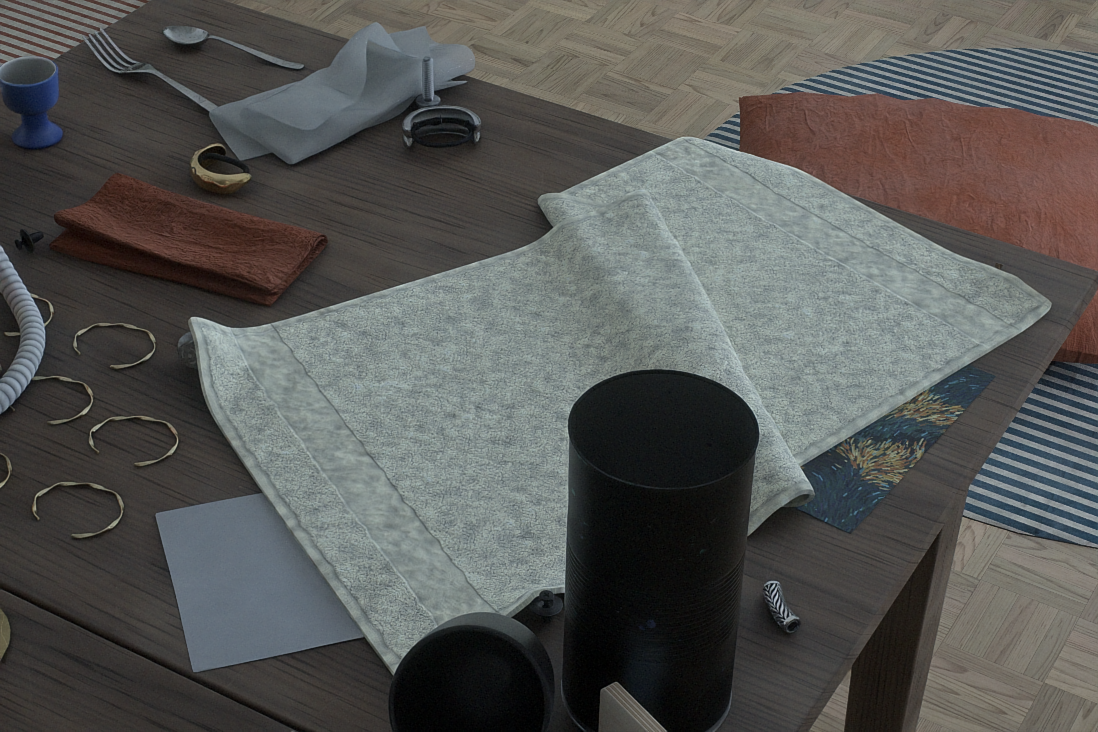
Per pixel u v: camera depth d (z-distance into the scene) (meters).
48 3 3.467
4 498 1.321
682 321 1.448
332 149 1.675
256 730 1.164
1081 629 2.306
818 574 1.276
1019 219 2.683
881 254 1.557
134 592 1.253
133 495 1.325
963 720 2.192
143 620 1.234
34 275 1.523
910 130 2.859
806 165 2.794
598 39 3.409
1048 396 2.640
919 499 1.335
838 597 1.260
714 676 1.137
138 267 1.524
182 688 1.189
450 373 1.429
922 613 1.672
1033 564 2.392
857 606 1.254
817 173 2.774
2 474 1.340
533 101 1.743
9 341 1.457
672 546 1.058
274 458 1.351
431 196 1.620
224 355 1.422
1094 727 2.187
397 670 1.075
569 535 1.105
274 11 3.470
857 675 1.751
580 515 1.078
